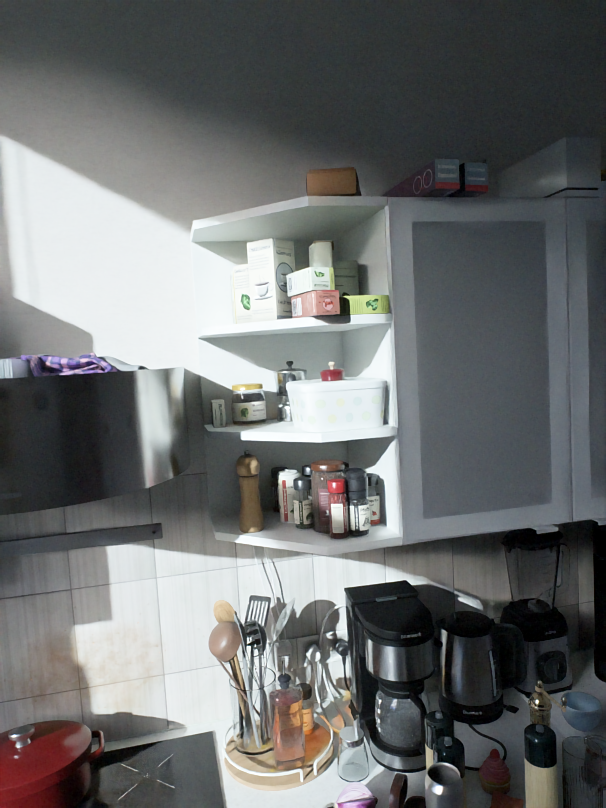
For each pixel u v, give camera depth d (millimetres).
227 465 1492
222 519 1457
